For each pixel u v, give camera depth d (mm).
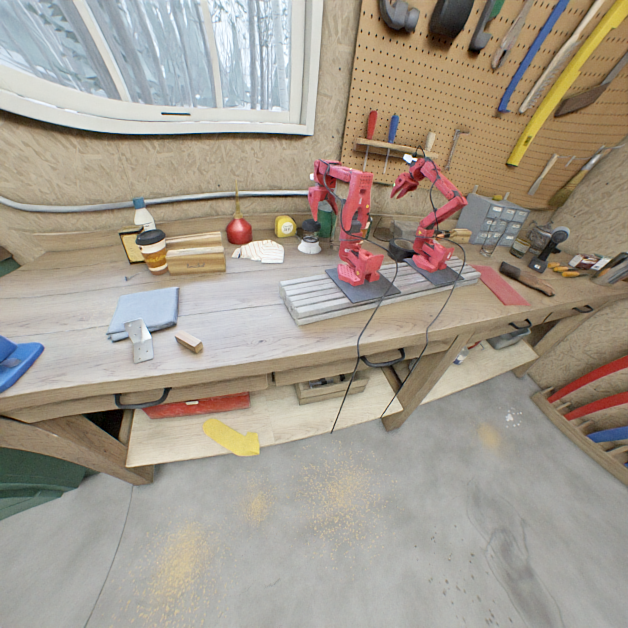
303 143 763
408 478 1087
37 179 603
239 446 907
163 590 716
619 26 772
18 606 711
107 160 617
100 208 679
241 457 1108
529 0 639
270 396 1098
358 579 774
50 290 551
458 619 734
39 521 820
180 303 562
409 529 909
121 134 588
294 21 574
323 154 807
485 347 1468
